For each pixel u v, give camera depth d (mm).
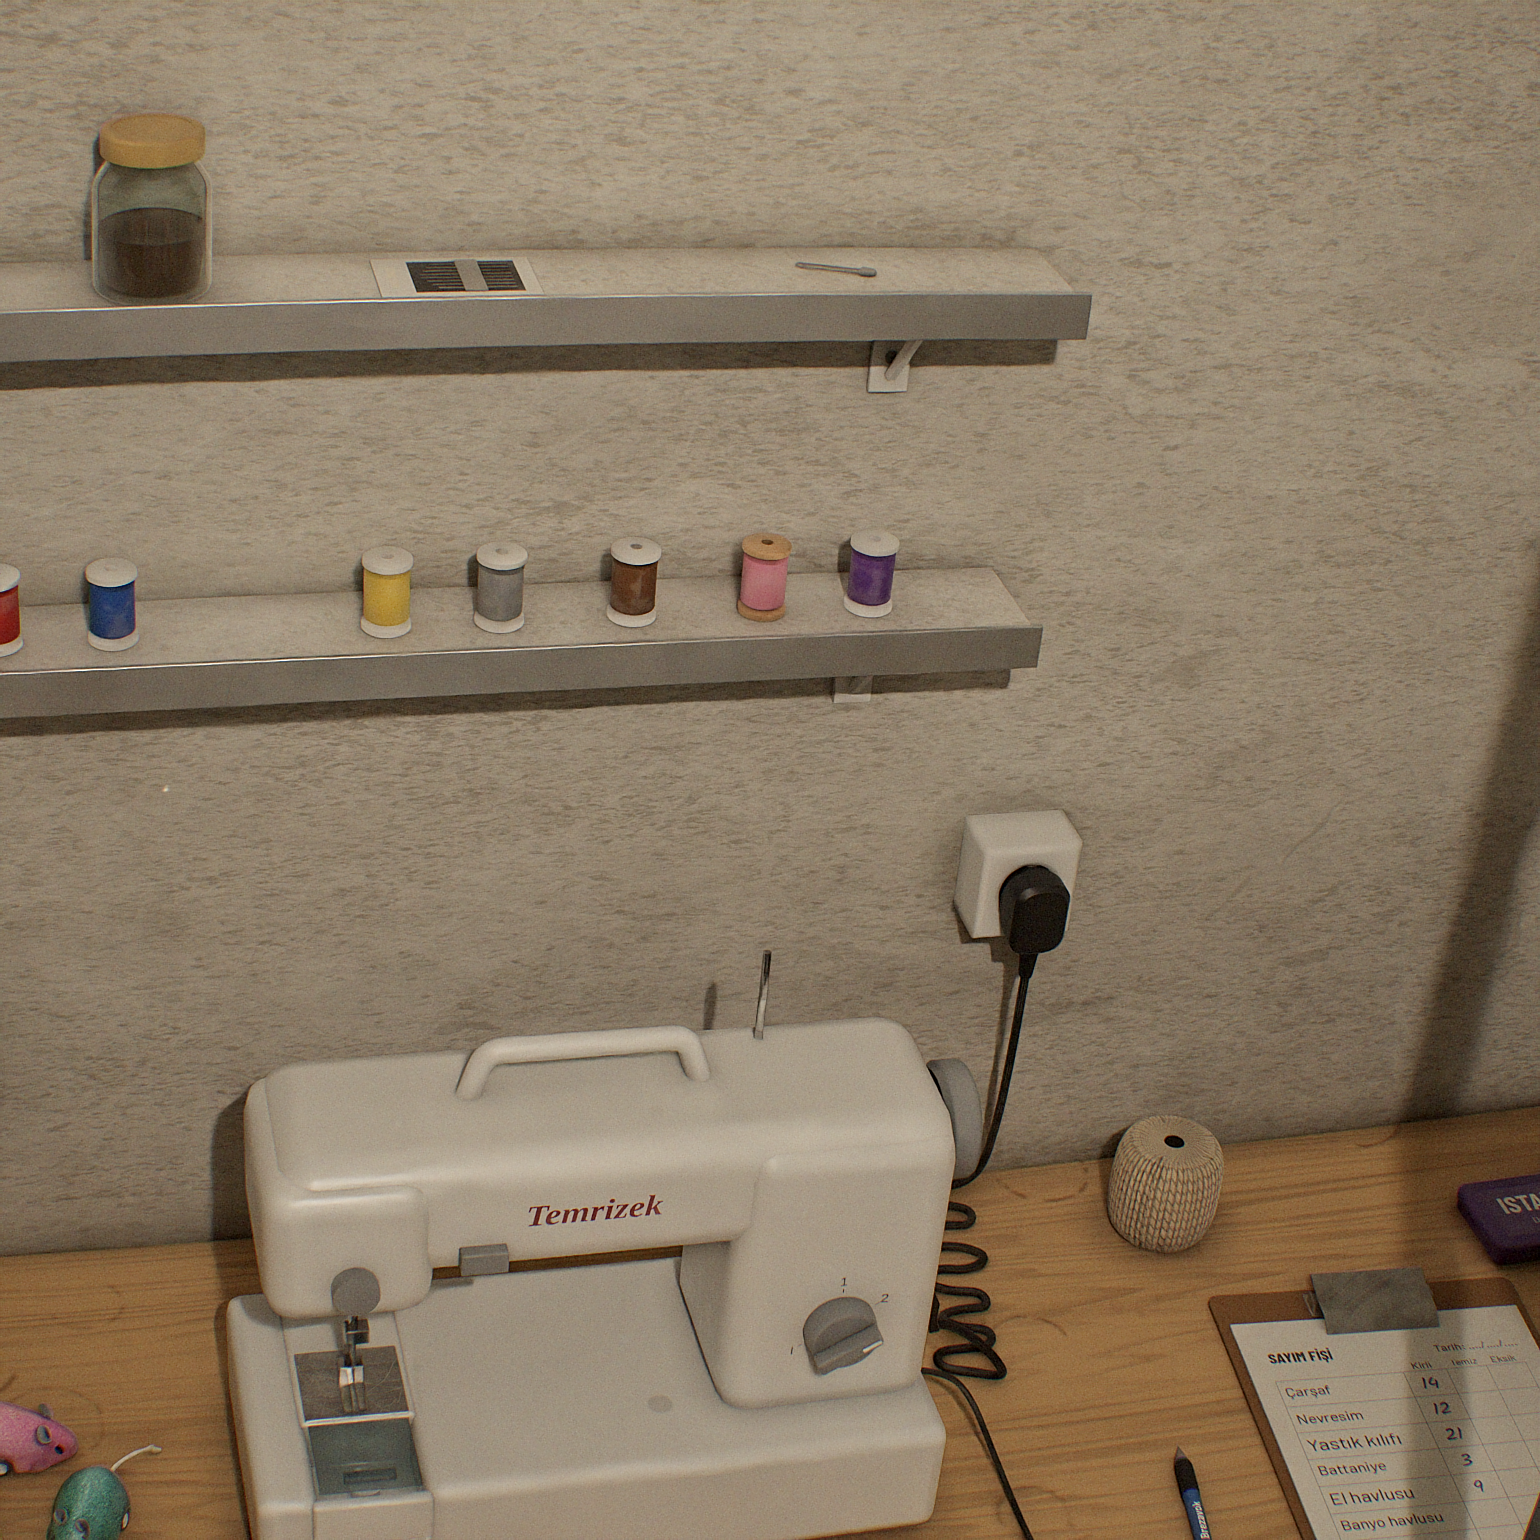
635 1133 1429
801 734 1659
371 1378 1518
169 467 1462
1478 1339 1753
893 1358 1534
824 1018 1776
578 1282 1609
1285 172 1549
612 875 1675
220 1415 1595
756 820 1682
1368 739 1778
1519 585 1747
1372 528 1693
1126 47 1484
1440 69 1540
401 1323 1563
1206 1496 1617
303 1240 1378
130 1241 1721
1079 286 1553
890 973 1771
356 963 1658
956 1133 1502
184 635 1464
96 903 1588
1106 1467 1632
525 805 1633
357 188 1411
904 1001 1786
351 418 1477
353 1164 1385
